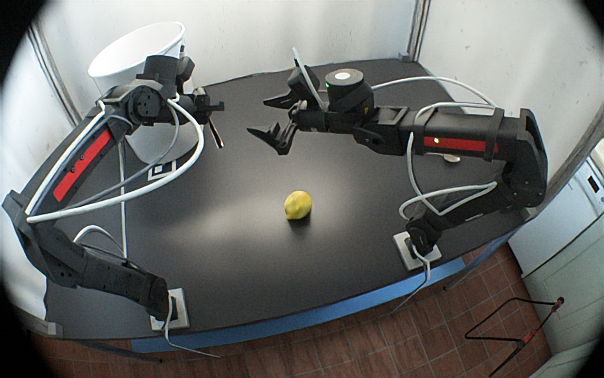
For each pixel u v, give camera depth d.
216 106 0.516
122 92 0.345
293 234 0.699
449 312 1.253
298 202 0.684
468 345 1.136
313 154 0.848
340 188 0.779
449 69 1.017
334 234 0.700
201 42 0.917
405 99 1.017
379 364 1.120
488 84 0.836
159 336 0.535
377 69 1.135
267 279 0.630
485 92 0.864
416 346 1.162
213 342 0.975
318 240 0.690
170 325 0.535
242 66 1.061
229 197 0.759
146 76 0.396
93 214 0.712
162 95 0.401
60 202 0.244
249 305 0.593
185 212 0.729
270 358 1.140
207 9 0.821
